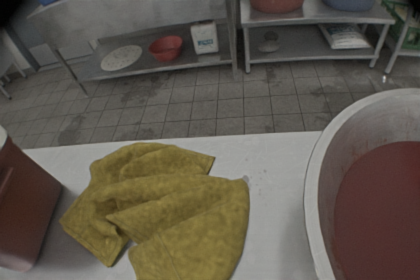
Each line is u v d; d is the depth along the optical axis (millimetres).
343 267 250
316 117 1536
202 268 295
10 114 2201
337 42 1642
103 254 357
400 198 282
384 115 305
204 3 1335
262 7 1504
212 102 1764
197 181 361
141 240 348
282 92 1713
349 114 286
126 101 1938
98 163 430
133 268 332
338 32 1674
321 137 273
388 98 294
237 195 344
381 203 283
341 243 266
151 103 1867
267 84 1786
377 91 1591
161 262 306
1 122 2158
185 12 1388
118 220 345
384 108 300
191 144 458
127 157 413
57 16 1380
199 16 1408
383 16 1371
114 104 1942
